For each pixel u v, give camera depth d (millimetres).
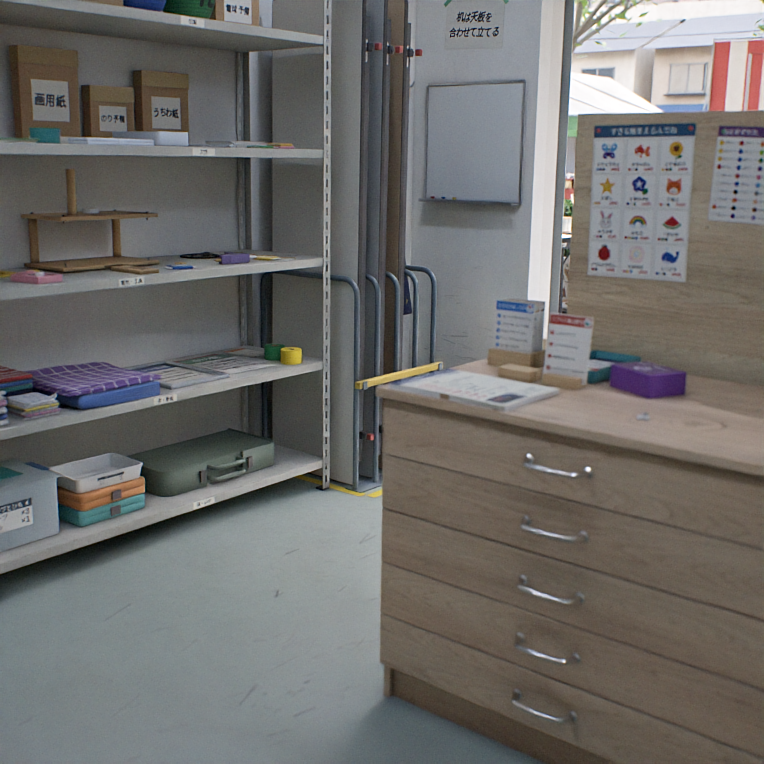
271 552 3197
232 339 3929
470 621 2128
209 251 3771
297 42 3373
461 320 4598
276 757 2109
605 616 1913
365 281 3740
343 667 2484
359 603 2841
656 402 2073
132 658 2513
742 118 2221
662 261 2392
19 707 2284
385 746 2154
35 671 2443
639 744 1911
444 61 4430
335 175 3655
